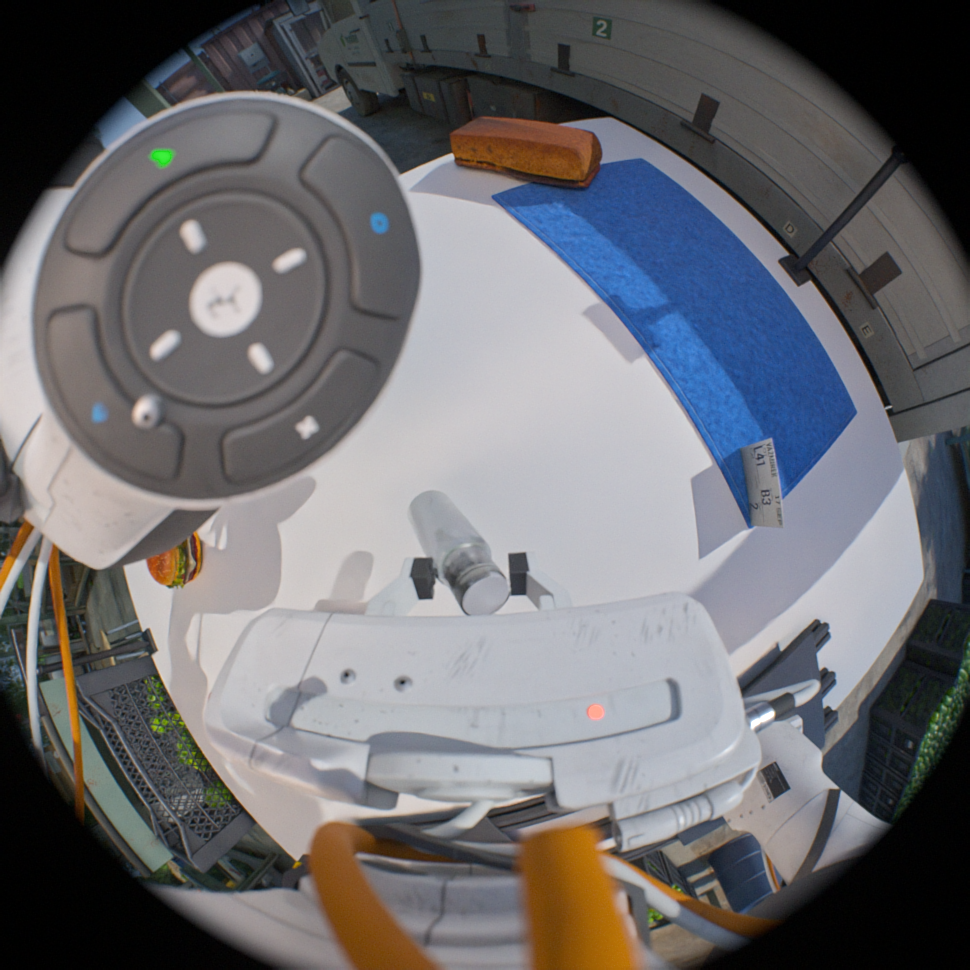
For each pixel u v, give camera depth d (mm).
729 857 642
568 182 341
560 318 347
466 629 108
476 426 347
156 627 402
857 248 205
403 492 351
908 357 210
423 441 353
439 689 87
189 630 384
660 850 863
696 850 811
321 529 360
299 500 368
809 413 289
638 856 226
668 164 353
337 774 55
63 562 1121
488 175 389
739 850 645
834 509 275
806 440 287
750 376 306
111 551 51
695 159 397
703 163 389
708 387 313
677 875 705
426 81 797
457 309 365
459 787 59
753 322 310
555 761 63
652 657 88
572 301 348
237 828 287
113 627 1561
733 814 160
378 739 72
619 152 368
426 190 400
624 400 330
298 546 363
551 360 344
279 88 1675
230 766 353
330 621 111
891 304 198
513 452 340
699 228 331
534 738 72
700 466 312
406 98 1704
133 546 58
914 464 840
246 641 95
